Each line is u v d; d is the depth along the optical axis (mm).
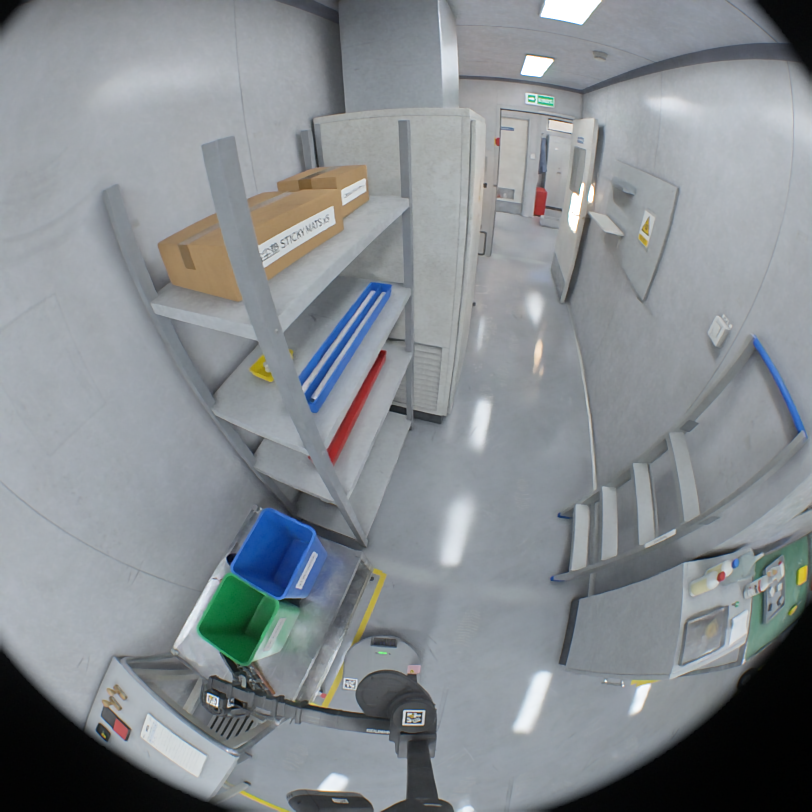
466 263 1297
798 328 268
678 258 1018
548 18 761
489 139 1633
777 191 283
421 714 249
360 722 256
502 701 632
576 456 1724
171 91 486
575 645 723
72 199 359
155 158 536
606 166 1968
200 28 442
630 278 1562
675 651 220
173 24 360
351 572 894
